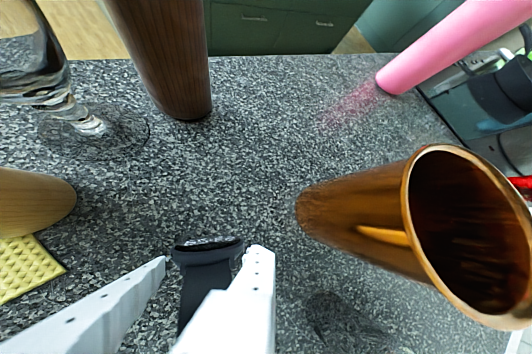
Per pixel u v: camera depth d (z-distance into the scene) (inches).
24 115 4.70
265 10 41.66
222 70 7.46
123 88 5.82
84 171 4.74
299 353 5.01
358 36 88.41
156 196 5.11
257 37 48.34
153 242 4.73
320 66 9.90
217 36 43.51
